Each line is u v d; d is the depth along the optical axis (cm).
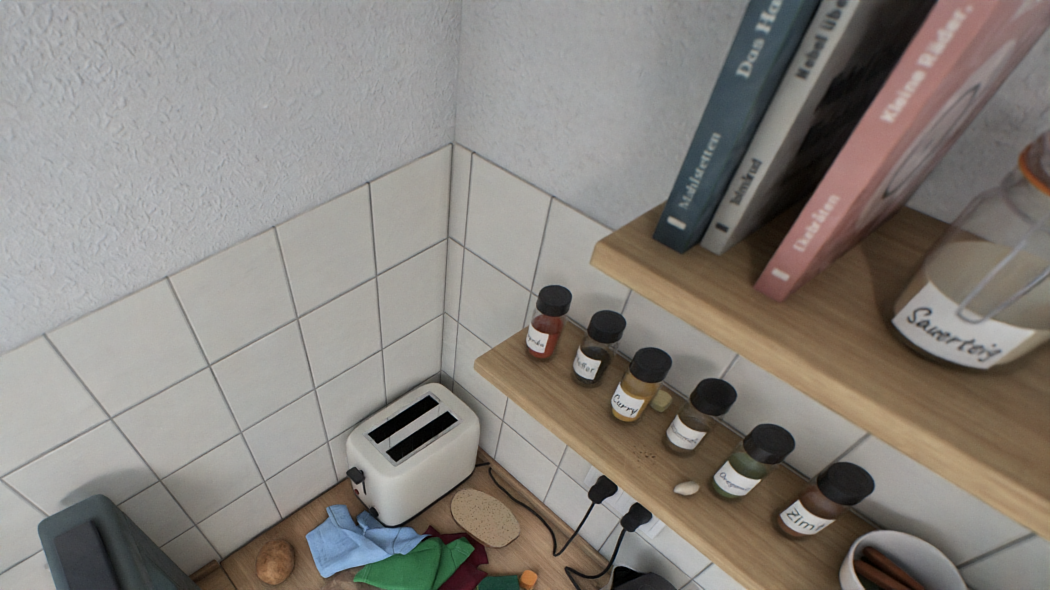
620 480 62.0
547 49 56.5
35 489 69.0
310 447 101.0
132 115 48.9
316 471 107.9
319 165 63.8
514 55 59.8
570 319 75.0
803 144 34.5
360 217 72.0
